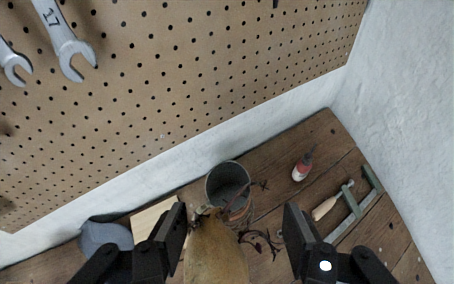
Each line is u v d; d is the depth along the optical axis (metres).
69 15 0.126
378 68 0.373
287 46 0.288
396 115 0.358
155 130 0.292
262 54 0.280
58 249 0.418
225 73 0.276
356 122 0.520
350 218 0.380
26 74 0.131
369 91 0.430
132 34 0.176
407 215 0.369
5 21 0.090
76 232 0.438
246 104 0.351
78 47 0.125
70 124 0.204
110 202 0.414
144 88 0.231
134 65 0.202
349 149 0.487
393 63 0.322
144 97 0.241
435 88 0.230
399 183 0.389
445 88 0.208
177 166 0.437
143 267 0.061
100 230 0.396
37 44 0.122
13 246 0.330
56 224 0.367
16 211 0.235
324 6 0.252
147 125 0.277
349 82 0.498
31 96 0.149
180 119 0.301
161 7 0.171
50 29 0.102
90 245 0.423
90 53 0.134
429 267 0.291
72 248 0.421
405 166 0.359
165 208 0.449
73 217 0.384
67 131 0.208
